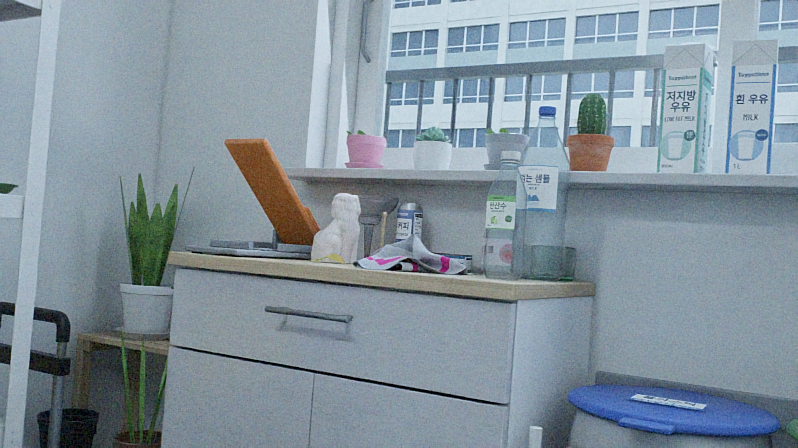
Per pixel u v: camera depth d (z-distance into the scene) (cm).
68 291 185.5
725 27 145.1
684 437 104.1
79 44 184.5
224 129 196.3
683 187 132.4
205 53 201.2
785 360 129.6
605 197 146.5
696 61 134.3
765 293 131.8
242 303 135.3
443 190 163.9
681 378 137.7
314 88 184.1
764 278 132.0
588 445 112.3
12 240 172.2
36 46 174.8
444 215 163.4
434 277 115.1
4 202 130.4
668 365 139.0
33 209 134.7
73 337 187.4
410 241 139.2
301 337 128.5
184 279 142.6
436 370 115.6
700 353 136.4
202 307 140.0
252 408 132.8
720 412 111.9
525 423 117.4
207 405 137.9
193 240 199.3
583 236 148.2
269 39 190.6
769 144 128.1
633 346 142.2
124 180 198.2
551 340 126.2
